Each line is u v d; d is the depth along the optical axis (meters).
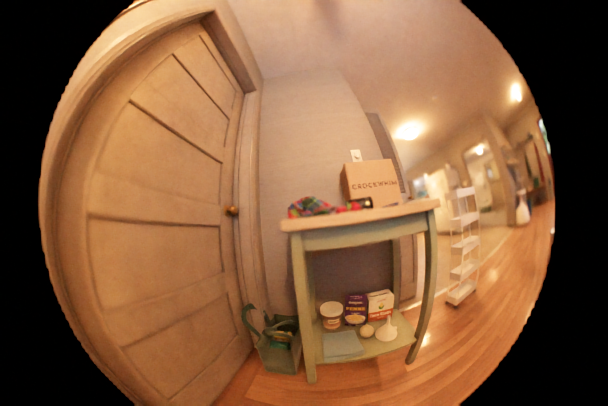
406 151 2.911
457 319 0.243
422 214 0.359
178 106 0.334
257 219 0.800
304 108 0.955
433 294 0.278
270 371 0.345
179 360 0.131
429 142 2.315
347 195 0.674
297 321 0.656
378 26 0.406
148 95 0.180
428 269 0.320
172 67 0.225
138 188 0.216
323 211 0.400
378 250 0.690
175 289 0.281
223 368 0.259
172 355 0.124
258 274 0.663
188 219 0.408
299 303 0.372
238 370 0.324
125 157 0.166
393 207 0.354
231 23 0.342
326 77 1.004
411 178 4.233
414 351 0.217
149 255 0.229
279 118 0.974
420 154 3.001
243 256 0.671
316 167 0.844
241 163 0.777
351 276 0.691
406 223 0.368
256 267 0.666
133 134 0.178
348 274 0.696
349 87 0.939
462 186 1.864
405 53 0.602
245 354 0.439
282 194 0.850
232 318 0.497
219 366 0.250
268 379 0.293
